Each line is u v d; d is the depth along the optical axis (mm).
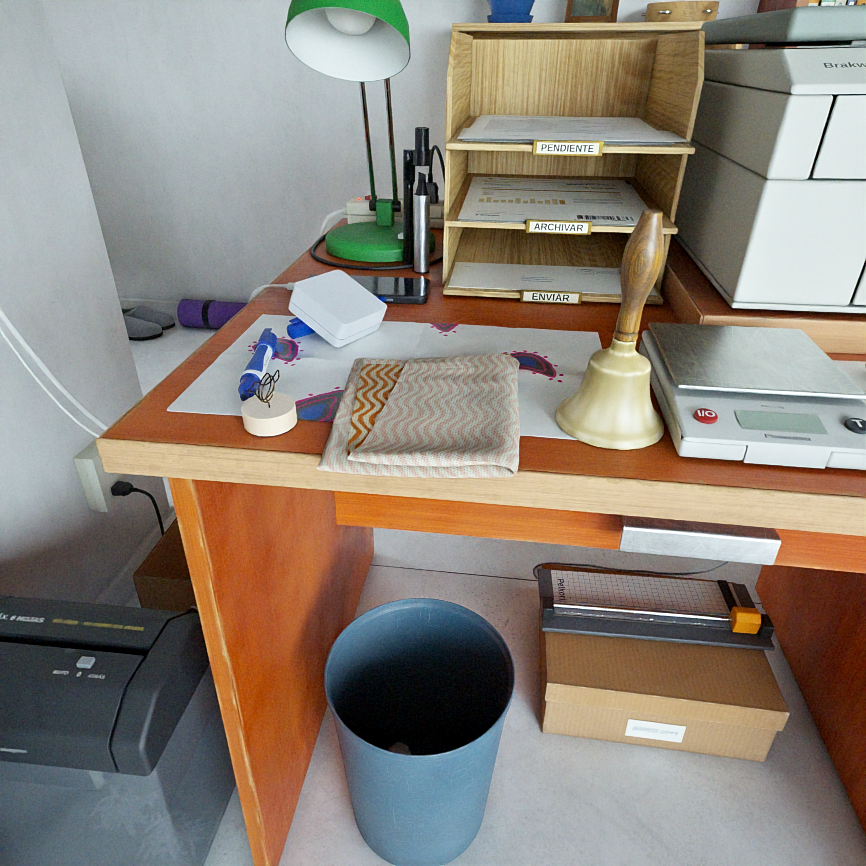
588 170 981
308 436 487
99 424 917
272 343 603
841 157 560
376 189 2416
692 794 1016
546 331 673
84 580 1222
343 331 612
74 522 1179
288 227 2530
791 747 1087
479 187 883
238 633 697
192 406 524
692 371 510
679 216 857
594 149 664
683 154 704
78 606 850
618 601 1170
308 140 2362
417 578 1414
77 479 1178
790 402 483
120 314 1271
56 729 716
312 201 2468
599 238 975
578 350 631
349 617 1262
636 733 1067
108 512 1279
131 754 708
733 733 1038
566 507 458
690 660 1073
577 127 786
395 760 765
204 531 595
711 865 931
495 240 961
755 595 1384
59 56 2335
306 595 948
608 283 781
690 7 1831
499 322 697
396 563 1455
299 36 729
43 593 1115
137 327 2539
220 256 2625
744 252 611
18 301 1010
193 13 2213
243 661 718
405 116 2282
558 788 1019
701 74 669
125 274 2718
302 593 926
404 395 528
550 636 1112
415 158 779
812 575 1156
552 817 981
